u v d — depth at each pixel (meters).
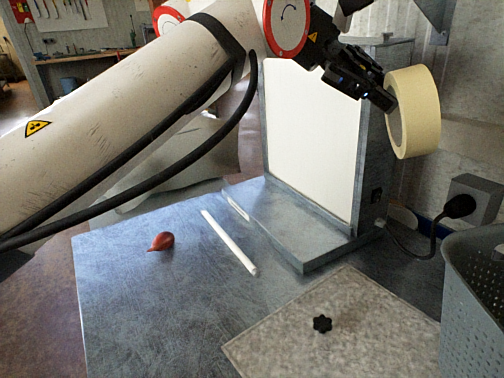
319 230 0.723
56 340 1.623
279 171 0.906
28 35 5.293
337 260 0.678
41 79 5.060
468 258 0.397
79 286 0.661
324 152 0.708
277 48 0.343
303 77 0.693
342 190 0.694
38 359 1.538
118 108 0.248
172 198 1.409
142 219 0.867
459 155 0.647
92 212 0.207
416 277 0.621
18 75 9.565
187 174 1.608
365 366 0.472
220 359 0.502
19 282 2.012
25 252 0.228
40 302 1.854
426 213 0.756
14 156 0.215
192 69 0.283
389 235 0.678
